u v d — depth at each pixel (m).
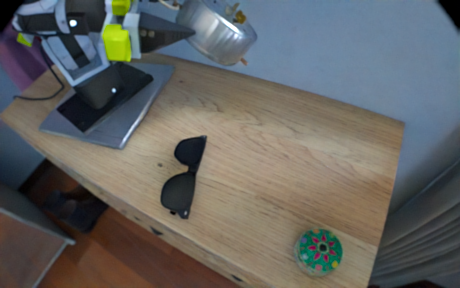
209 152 0.379
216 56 0.271
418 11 0.238
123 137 0.400
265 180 0.343
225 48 0.264
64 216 1.022
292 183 0.336
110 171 0.380
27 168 1.252
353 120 0.384
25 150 1.206
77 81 0.386
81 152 0.409
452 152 0.363
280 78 0.439
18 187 1.236
